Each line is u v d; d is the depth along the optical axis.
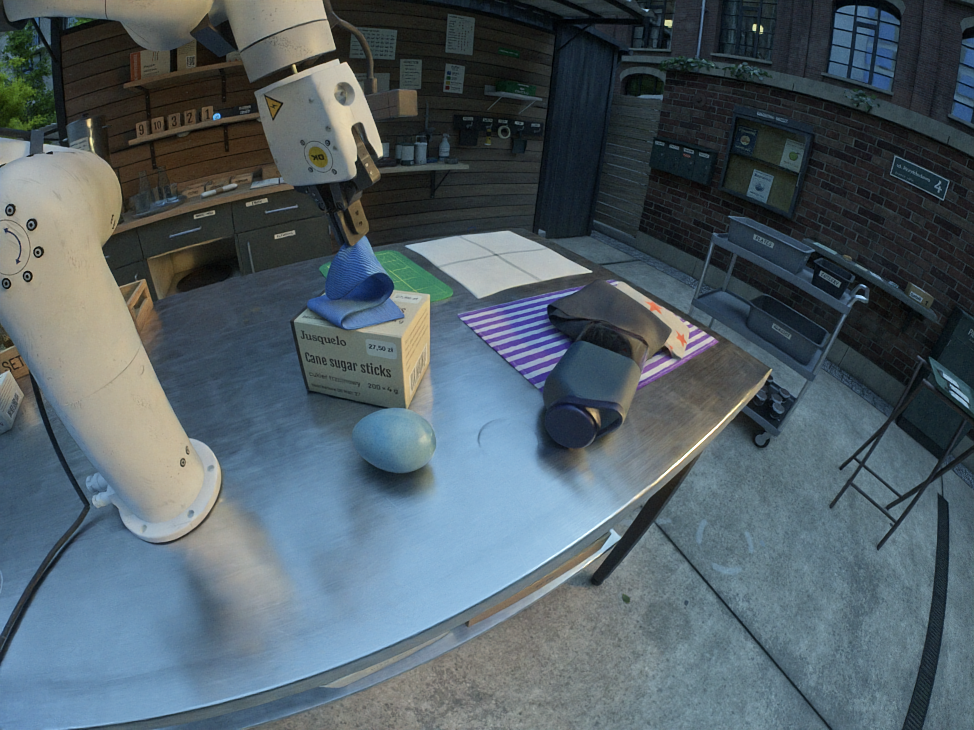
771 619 0.860
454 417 0.405
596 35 2.684
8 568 0.124
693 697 0.692
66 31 0.612
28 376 0.331
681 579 1.048
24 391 0.304
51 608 0.126
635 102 3.373
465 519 0.303
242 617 0.196
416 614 0.228
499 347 0.520
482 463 0.356
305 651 0.188
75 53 0.726
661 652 0.835
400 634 0.213
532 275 0.741
